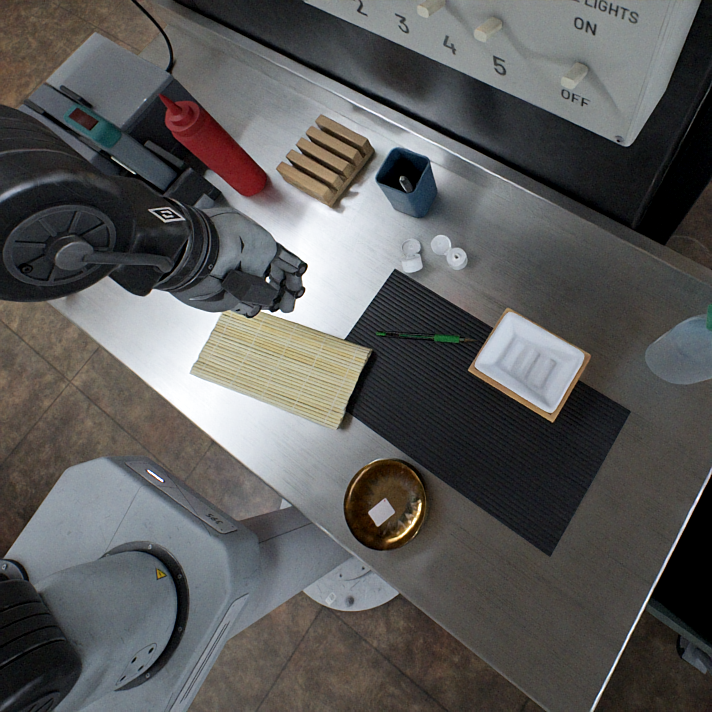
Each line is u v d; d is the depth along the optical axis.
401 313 0.670
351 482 0.595
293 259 0.389
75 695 0.473
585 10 0.287
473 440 0.609
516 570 0.562
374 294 0.687
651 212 0.722
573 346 0.599
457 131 0.668
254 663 1.345
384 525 0.589
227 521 0.656
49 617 0.457
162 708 0.549
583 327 0.643
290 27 0.680
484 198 0.717
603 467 0.588
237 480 1.507
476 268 0.684
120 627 0.501
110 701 0.556
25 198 0.189
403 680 1.298
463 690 1.278
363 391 0.642
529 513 0.576
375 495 0.602
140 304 0.720
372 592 1.330
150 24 2.179
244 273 0.329
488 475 0.594
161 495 0.631
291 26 0.676
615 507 0.573
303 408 0.633
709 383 0.605
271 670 1.336
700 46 0.343
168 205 0.278
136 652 0.514
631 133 0.361
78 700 0.474
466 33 0.368
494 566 0.566
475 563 0.569
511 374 0.608
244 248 0.332
